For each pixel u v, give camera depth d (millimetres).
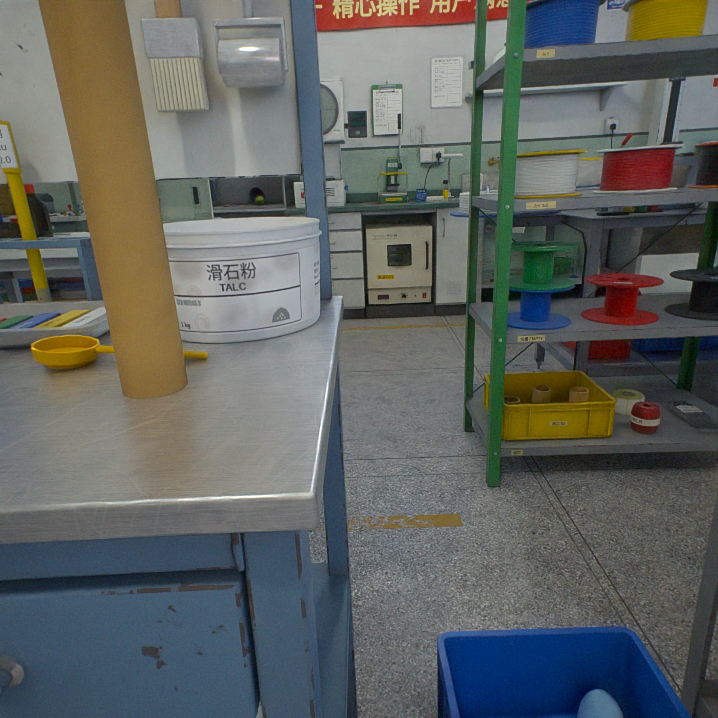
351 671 813
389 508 1660
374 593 1327
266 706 295
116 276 333
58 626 274
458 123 4025
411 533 1541
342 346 3298
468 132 4045
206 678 285
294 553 263
